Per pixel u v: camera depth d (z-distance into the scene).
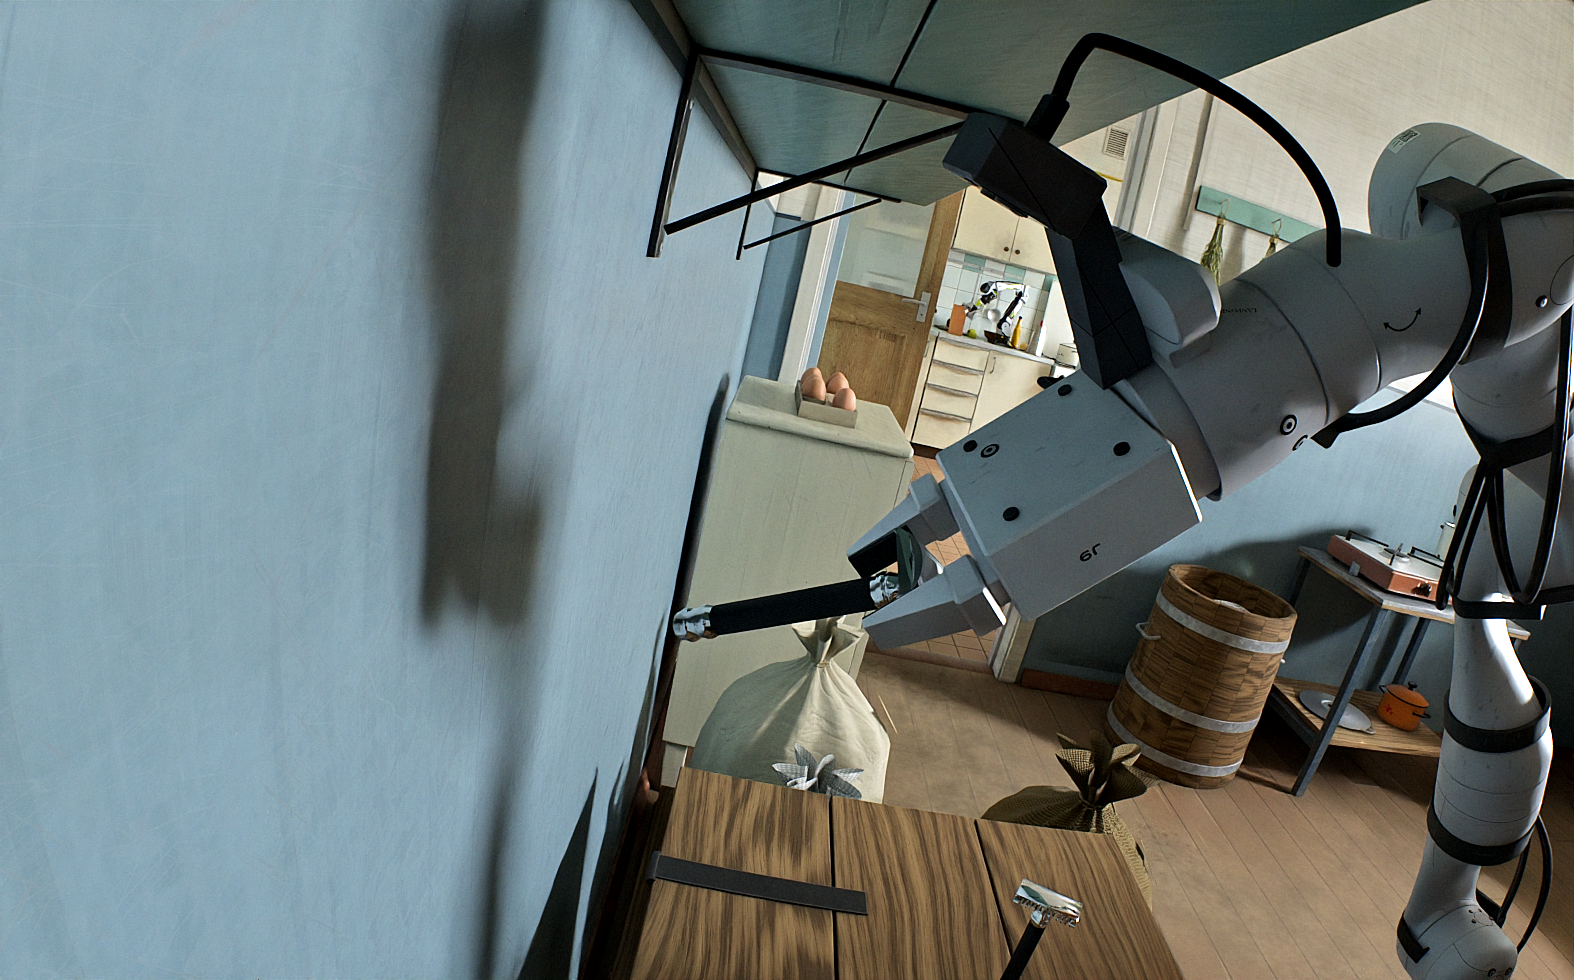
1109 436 0.294
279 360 0.161
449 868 0.362
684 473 1.233
